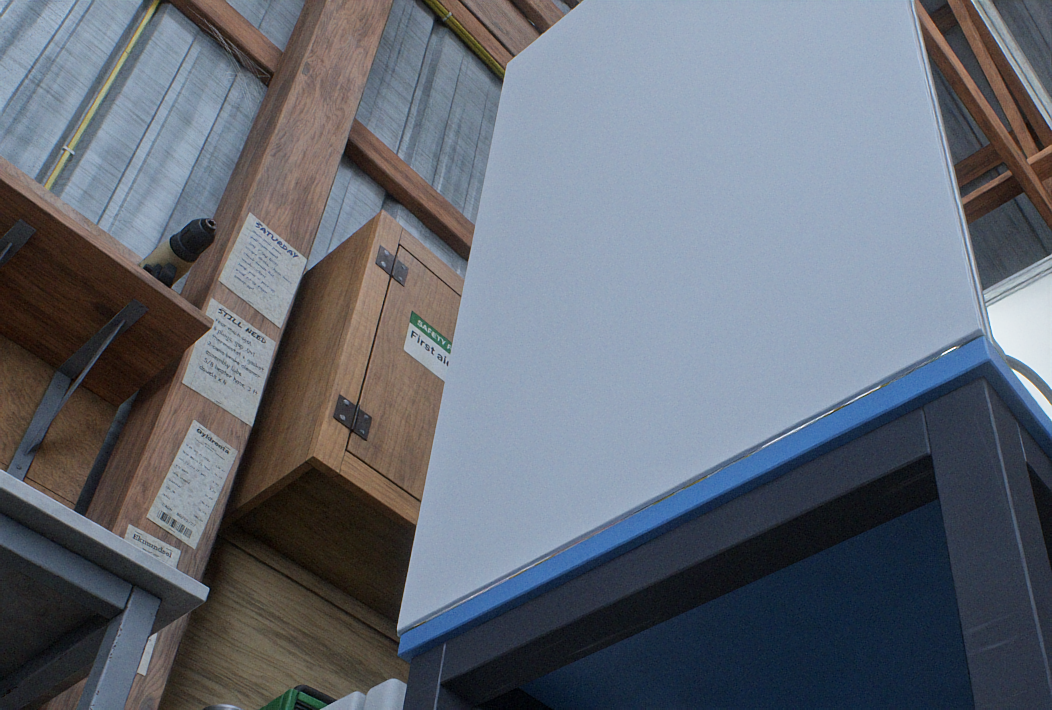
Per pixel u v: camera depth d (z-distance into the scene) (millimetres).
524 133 1627
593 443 1100
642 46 1513
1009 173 4110
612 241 1287
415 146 2905
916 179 984
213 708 1592
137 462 1695
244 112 2452
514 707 1162
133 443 1760
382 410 1903
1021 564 734
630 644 1115
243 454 1841
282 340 2121
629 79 1485
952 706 1174
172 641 1603
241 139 2410
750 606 1062
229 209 2132
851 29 1184
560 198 1436
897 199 987
